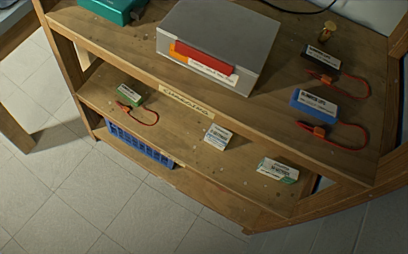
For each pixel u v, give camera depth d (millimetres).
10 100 1590
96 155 1331
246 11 564
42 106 1551
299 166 728
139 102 936
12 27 927
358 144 402
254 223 893
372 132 410
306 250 499
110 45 640
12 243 1025
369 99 459
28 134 1302
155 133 880
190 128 878
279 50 582
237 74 490
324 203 486
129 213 1116
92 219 1106
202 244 980
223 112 499
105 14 676
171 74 572
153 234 1038
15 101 1583
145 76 596
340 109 460
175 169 1105
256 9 676
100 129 1271
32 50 1851
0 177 1261
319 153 410
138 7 663
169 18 570
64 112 1516
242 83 496
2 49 924
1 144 1393
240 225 928
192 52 518
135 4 666
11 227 1080
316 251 454
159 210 1114
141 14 656
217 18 558
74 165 1300
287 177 673
